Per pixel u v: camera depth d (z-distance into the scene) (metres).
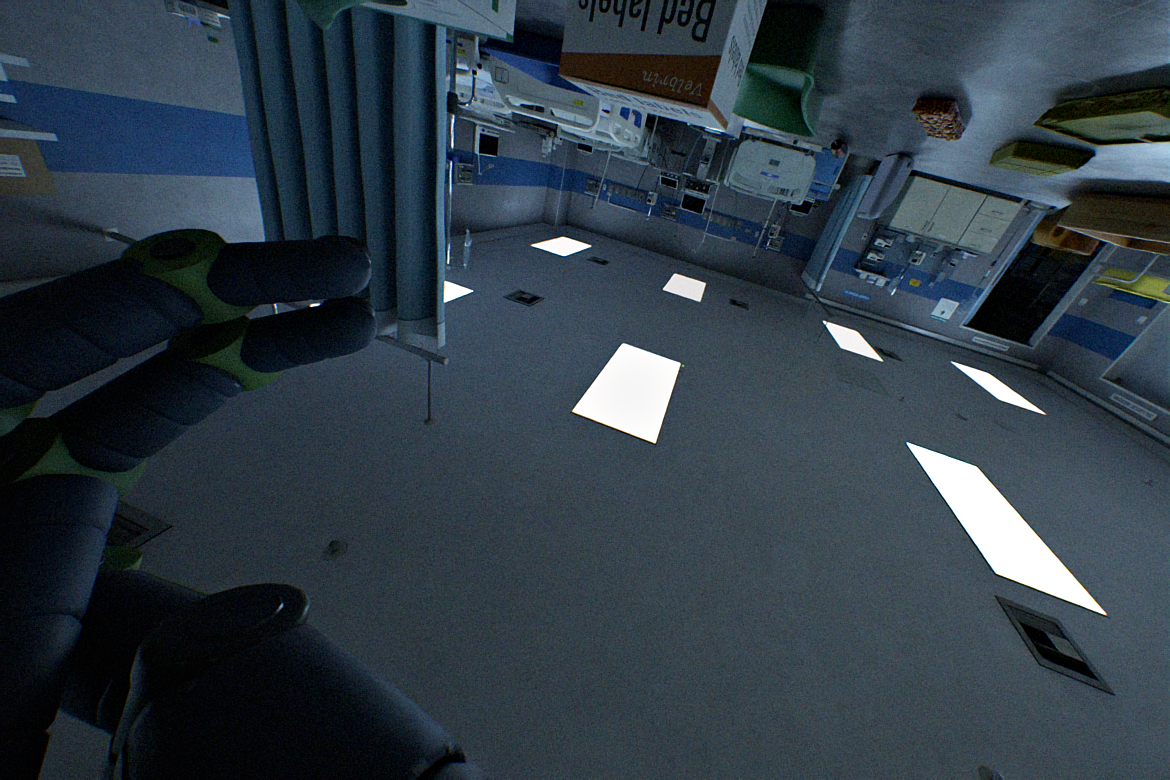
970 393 4.842
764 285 7.026
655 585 1.556
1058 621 1.910
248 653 0.059
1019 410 4.734
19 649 0.051
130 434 0.070
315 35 1.397
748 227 6.720
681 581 1.600
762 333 4.869
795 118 0.472
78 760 0.856
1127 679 1.724
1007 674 1.599
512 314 3.494
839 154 0.656
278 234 1.762
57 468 0.064
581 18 0.186
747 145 4.236
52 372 0.061
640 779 1.053
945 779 1.227
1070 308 5.983
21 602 0.053
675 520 1.875
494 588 1.392
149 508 1.339
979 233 5.435
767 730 1.223
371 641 1.170
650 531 1.782
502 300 3.718
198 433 1.642
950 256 6.056
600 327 3.738
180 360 0.076
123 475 0.072
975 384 5.252
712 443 2.514
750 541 1.877
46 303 0.060
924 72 0.310
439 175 1.490
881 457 2.900
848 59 0.327
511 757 1.028
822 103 0.441
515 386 2.523
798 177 4.229
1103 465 3.856
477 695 1.122
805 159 4.148
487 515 1.644
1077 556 2.429
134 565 0.077
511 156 5.489
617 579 1.538
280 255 0.076
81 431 0.066
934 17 0.233
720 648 1.405
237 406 1.818
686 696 1.249
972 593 1.941
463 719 1.070
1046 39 0.224
